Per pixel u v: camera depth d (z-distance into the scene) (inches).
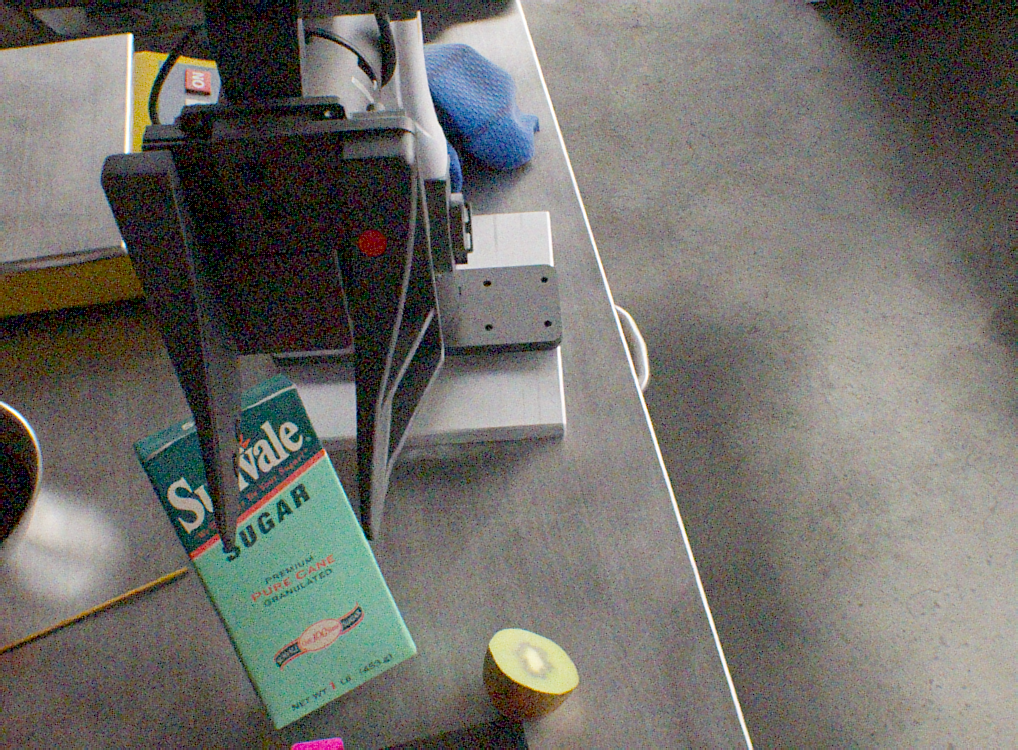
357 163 15.53
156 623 32.65
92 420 36.49
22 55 41.70
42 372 37.60
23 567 33.78
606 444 35.22
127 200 15.77
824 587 68.29
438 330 18.33
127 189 15.67
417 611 32.51
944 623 66.77
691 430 74.56
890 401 75.12
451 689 31.24
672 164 87.40
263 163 16.10
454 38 45.66
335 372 36.31
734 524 70.78
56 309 38.33
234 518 17.08
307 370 36.40
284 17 15.59
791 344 77.91
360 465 16.56
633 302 80.41
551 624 32.13
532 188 41.11
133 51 41.86
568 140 89.25
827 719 64.03
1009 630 66.37
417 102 31.21
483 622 32.25
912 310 79.03
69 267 37.10
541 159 41.86
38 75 41.07
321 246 17.27
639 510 33.95
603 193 86.09
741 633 66.95
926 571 68.57
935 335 77.82
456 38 45.65
